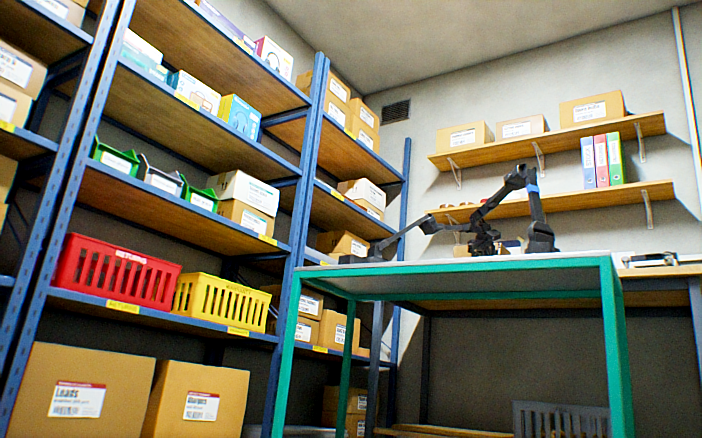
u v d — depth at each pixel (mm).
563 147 2834
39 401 1401
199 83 2069
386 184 3421
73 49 1666
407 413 2856
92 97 1601
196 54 2277
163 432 1718
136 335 2106
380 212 3220
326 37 3294
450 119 3376
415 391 2874
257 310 2121
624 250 2535
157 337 2186
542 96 3066
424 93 3572
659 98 2691
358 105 3105
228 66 2341
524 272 1771
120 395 1594
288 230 2986
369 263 1905
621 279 1948
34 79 1528
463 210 2877
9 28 1592
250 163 2383
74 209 1950
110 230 2063
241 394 2022
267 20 3043
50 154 1511
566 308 2530
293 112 2646
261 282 2751
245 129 2276
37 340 1788
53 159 1476
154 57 1986
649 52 2804
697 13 2734
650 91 2729
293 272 2289
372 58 3454
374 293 2351
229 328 1947
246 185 2218
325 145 2991
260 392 2652
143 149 2234
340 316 2688
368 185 3114
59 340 1850
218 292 1954
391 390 2897
